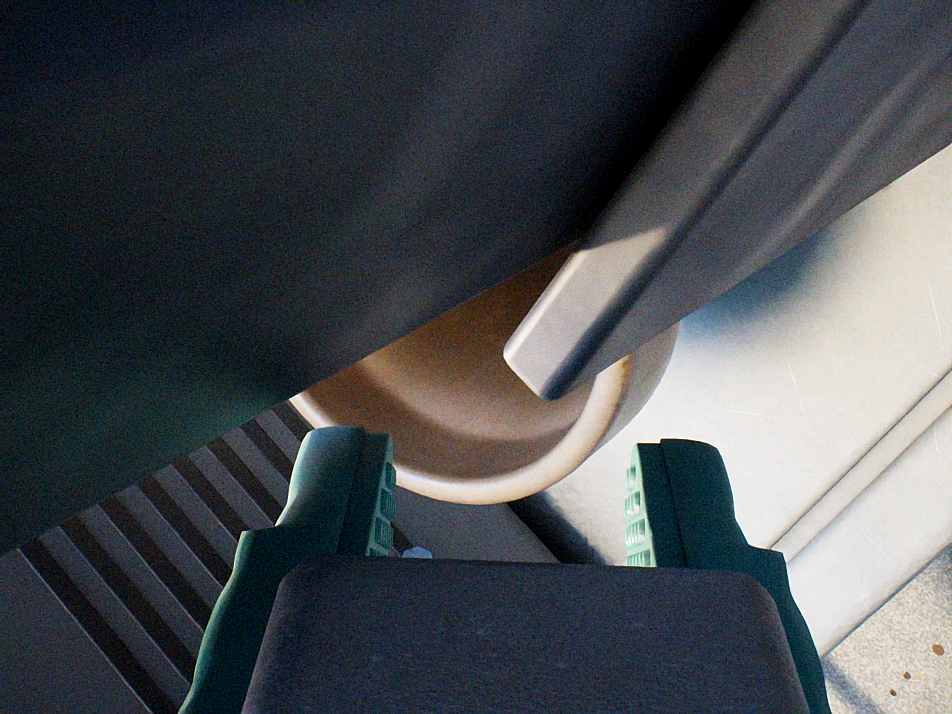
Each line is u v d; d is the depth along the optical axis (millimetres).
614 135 228
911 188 395
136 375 171
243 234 163
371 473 210
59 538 419
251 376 197
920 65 264
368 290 204
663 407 462
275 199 162
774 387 437
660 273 243
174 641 414
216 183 150
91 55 123
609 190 248
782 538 457
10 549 185
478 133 189
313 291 190
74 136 126
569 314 251
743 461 451
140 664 407
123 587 418
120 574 419
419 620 104
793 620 176
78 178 132
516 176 211
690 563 187
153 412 183
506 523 483
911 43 246
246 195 157
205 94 136
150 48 127
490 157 198
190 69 132
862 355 418
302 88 148
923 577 1330
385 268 202
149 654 410
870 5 210
